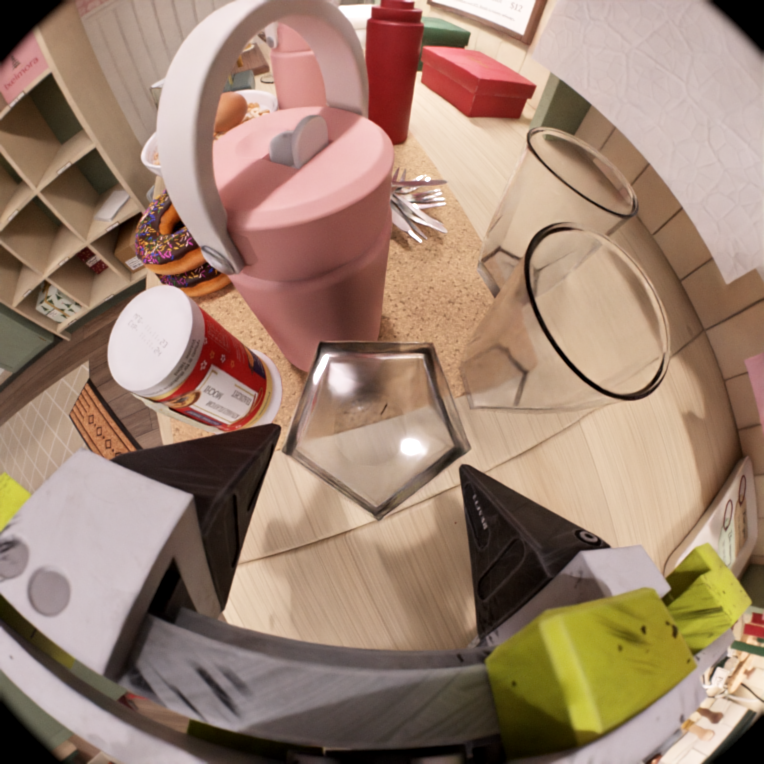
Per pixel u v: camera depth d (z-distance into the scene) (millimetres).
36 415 967
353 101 80
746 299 189
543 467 213
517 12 227
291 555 186
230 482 54
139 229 174
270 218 69
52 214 686
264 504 193
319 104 229
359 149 76
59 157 439
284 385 213
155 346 102
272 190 70
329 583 182
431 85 345
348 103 82
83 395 1019
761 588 127
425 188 273
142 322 104
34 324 852
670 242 277
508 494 85
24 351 882
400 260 246
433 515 200
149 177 840
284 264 87
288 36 145
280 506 194
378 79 205
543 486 209
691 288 272
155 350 102
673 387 243
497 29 285
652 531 202
